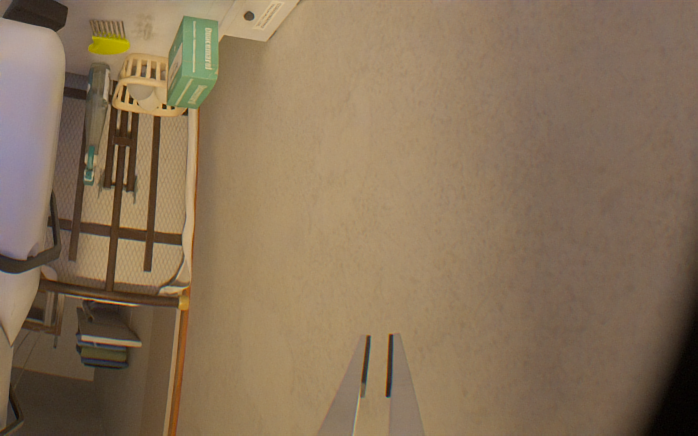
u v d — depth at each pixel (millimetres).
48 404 2567
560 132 184
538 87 218
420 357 287
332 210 549
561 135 182
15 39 190
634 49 113
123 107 1142
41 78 175
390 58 467
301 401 482
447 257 295
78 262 1021
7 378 197
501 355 183
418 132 388
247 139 958
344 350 426
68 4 885
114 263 975
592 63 157
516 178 227
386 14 486
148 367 1370
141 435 1238
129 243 1047
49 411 2433
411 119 406
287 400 521
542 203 189
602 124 139
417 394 270
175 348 1128
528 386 140
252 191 875
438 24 376
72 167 1136
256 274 766
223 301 908
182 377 1063
